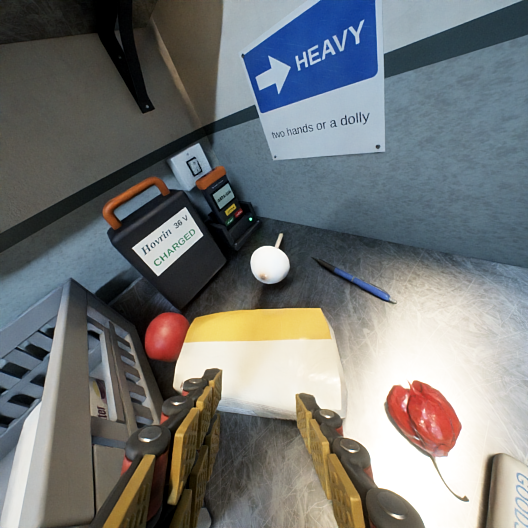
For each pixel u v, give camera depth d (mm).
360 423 159
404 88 193
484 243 225
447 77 167
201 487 74
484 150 179
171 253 322
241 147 430
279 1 216
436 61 166
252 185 491
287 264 303
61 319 192
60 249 311
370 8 171
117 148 354
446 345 177
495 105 158
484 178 191
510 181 179
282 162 377
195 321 247
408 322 206
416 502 119
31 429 186
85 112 312
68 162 305
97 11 261
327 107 255
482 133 173
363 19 179
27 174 272
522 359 149
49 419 107
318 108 264
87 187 329
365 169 275
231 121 399
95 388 233
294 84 265
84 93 307
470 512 108
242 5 245
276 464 158
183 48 358
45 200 291
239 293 338
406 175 243
